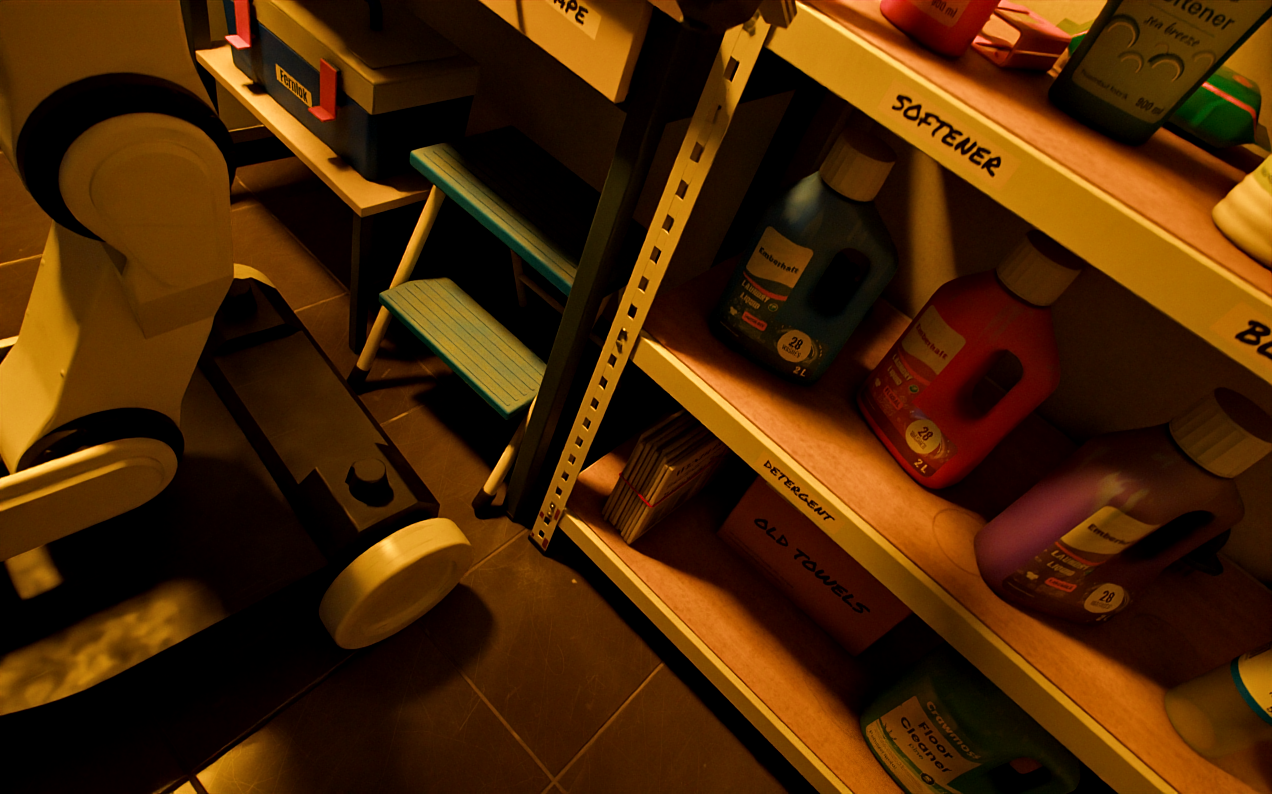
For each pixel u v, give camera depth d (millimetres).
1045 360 672
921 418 769
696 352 817
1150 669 716
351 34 1063
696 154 699
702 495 1166
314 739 884
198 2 1159
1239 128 620
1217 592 830
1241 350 463
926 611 712
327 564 859
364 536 871
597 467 1136
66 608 744
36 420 679
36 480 663
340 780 865
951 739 851
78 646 725
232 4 1123
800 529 1005
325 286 1382
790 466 748
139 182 532
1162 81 536
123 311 648
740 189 1129
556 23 679
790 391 825
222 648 827
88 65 501
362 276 1176
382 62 1032
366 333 1281
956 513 777
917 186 956
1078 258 663
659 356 803
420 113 1098
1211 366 829
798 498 758
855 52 539
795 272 752
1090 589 682
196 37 1191
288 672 924
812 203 708
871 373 828
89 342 646
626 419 1402
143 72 527
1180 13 509
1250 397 817
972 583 717
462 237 1609
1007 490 831
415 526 898
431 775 898
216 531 844
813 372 815
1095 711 660
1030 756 819
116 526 812
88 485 697
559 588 1121
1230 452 557
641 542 1069
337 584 856
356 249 1138
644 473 969
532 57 1289
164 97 535
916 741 893
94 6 480
